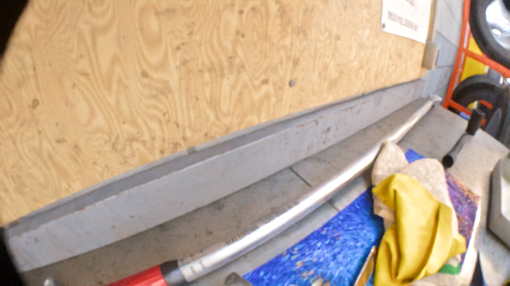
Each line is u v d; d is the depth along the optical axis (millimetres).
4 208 86
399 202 220
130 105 165
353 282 181
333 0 229
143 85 164
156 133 196
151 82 168
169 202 241
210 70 197
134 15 125
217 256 188
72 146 141
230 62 205
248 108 251
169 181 226
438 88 1085
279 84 258
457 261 147
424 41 489
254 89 241
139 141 188
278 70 246
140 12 127
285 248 227
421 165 276
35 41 73
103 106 148
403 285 150
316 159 367
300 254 218
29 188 114
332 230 243
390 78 443
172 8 142
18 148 94
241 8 177
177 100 193
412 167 273
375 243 219
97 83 135
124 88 154
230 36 189
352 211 266
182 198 251
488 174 291
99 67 129
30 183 114
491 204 217
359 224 247
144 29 138
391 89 487
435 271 146
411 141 414
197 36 170
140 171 228
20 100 83
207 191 271
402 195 226
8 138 81
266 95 256
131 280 147
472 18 892
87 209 170
